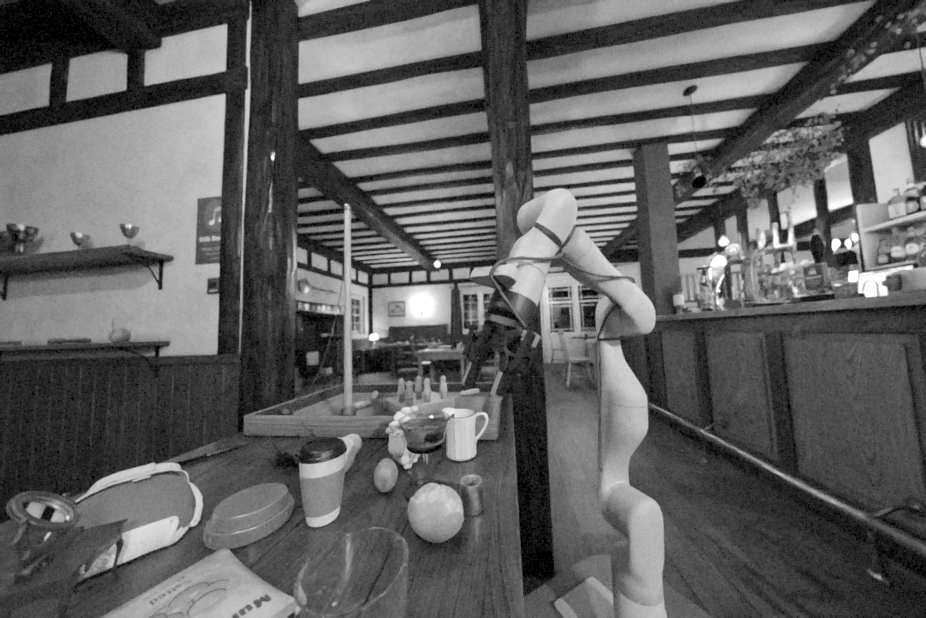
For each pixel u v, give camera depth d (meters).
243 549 0.352
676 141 2.952
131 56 1.615
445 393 0.917
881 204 2.485
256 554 0.343
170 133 1.551
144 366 1.470
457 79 2.175
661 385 2.760
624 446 0.578
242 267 1.423
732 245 2.386
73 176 1.635
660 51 2.012
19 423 1.568
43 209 1.652
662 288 2.862
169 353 1.452
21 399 1.578
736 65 2.103
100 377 1.508
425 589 0.288
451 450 0.575
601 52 2.003
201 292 1.449
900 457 1.079
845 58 1.908
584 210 4.609
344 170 3.316
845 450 1.257
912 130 2.306
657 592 0.528
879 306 1.057
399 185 3.696
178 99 1.541
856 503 1.221
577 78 2.205
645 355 3.063
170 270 1.487
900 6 1.637
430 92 2.284
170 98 1.548
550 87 2.262
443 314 7.716
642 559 0.527
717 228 4.507
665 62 2.098
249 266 1.399
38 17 1.633
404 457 0.517
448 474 0.519
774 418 1.585
